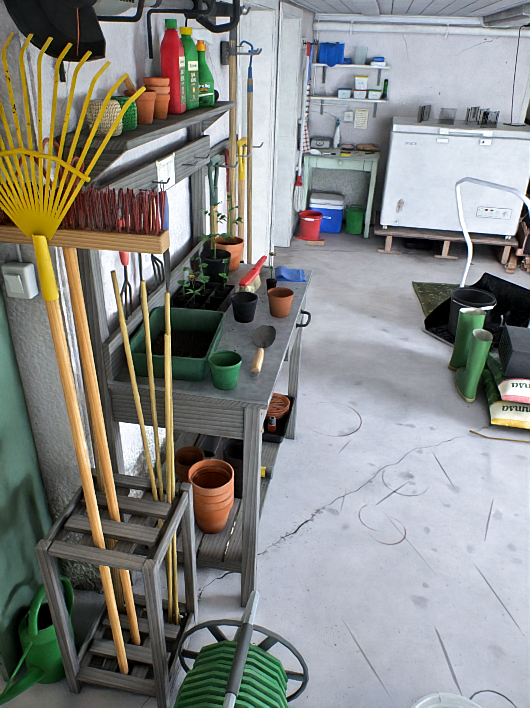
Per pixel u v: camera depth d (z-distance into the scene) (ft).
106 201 3.294
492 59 16.653
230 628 5.998
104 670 5.269
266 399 4.822
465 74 16.970
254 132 12.144
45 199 3.097
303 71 16.198
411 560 6.863
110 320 5.394
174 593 5.540
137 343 5.220
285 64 14.767
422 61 17.012
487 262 16.519
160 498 5.022
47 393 5.041
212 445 7.220
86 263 4.500
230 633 5.948
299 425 9.210
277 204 16.598
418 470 8.324
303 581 6.547
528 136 14.886
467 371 9.821
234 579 6.543
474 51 16.645
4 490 4.930
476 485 8.077
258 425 4.957
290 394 8.464
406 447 8.793
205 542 6.082
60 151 2.946
